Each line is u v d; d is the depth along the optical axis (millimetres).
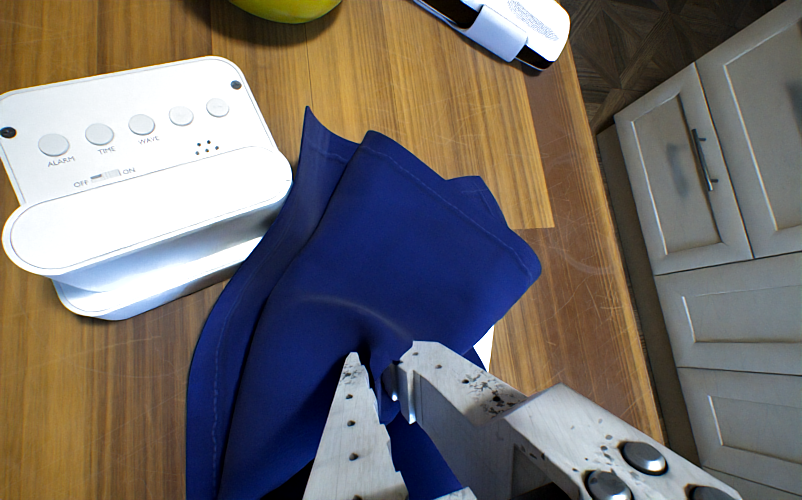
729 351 1057
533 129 210
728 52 1012
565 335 188
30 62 139
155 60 153
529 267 152
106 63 147
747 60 980
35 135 118
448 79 198
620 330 199
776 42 923
